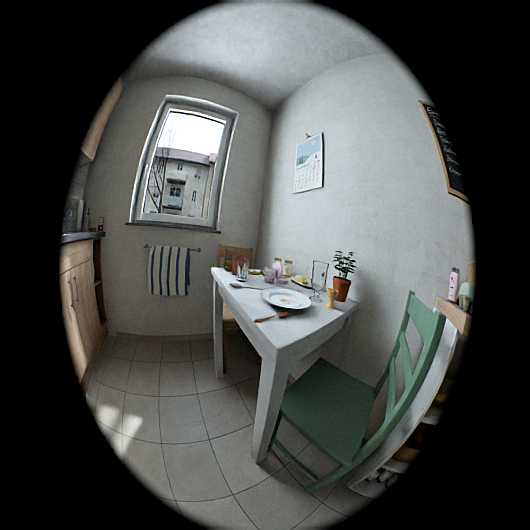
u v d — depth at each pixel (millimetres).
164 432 323
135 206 783
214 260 1303
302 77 766
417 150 210
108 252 560
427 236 262
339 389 437
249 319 357
